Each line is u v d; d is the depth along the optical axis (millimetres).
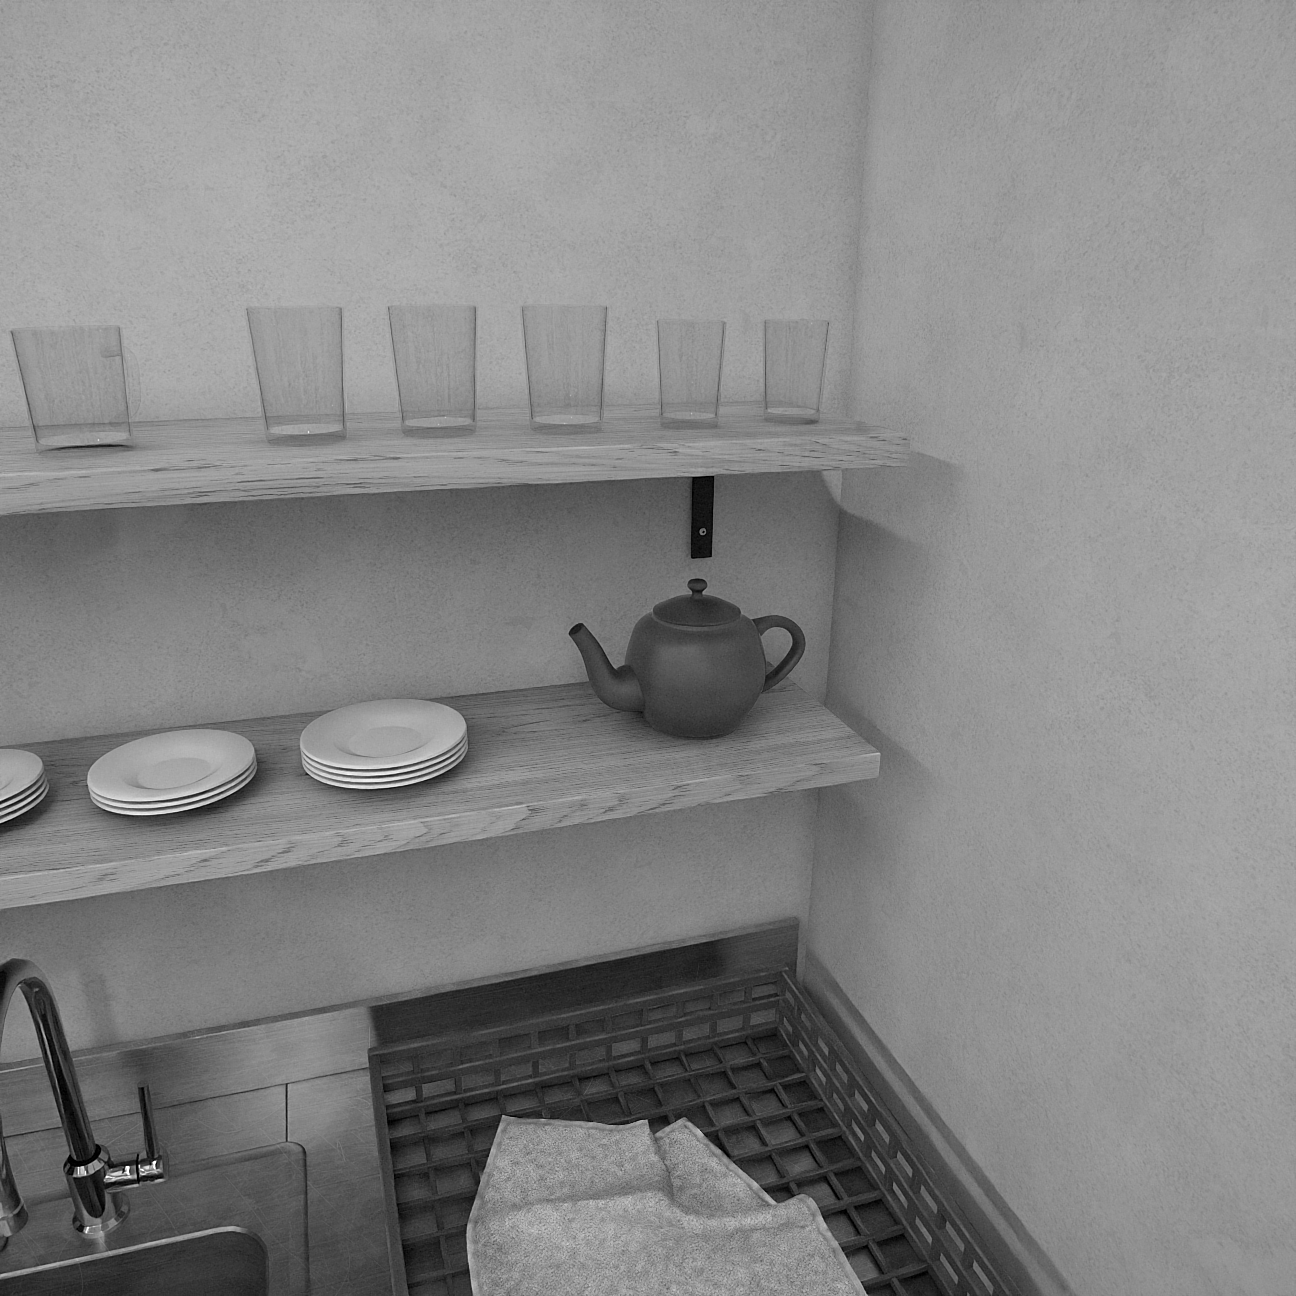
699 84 956
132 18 799
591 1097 1145
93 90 808
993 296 861
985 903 965
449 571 1042
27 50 784
